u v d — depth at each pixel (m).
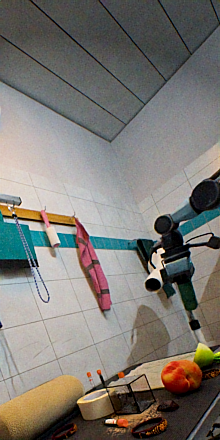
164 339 1.934
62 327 1.282
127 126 2.350
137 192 2.405
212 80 1.860
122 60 1.767
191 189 2.082
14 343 1.072
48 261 1.367
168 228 0.600
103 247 1.779
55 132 1.867
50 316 1.252
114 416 0.654
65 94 1.856
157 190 2.267
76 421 0.732
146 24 1.605
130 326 1.687
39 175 1.557
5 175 1.360
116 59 1.746
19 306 1.149
